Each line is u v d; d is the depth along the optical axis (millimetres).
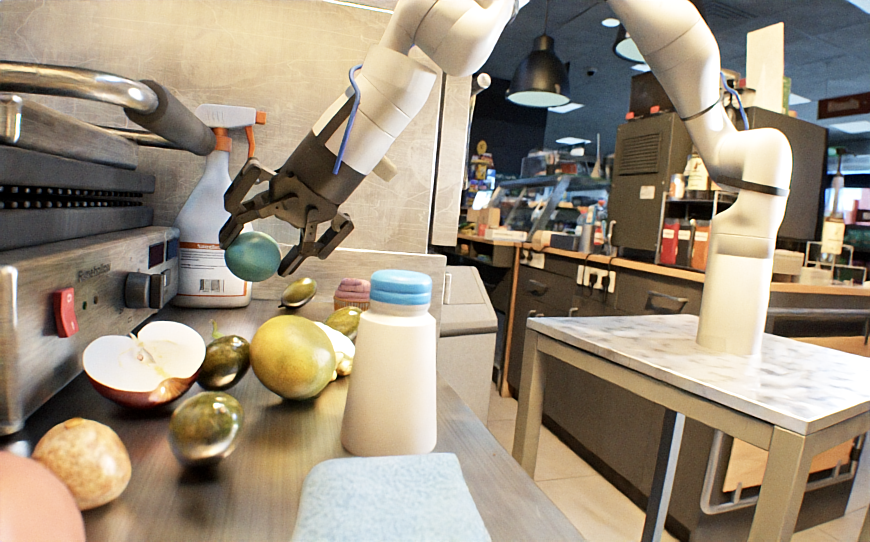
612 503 1840
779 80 1564
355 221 766
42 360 251
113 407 308
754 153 648
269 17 695
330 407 353
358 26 734
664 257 1720
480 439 324
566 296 2340
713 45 620
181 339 337
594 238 2330
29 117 276
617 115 7582
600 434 2018
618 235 2032
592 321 845
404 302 284
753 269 666
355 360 294
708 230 1536
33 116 281
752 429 474
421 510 204
